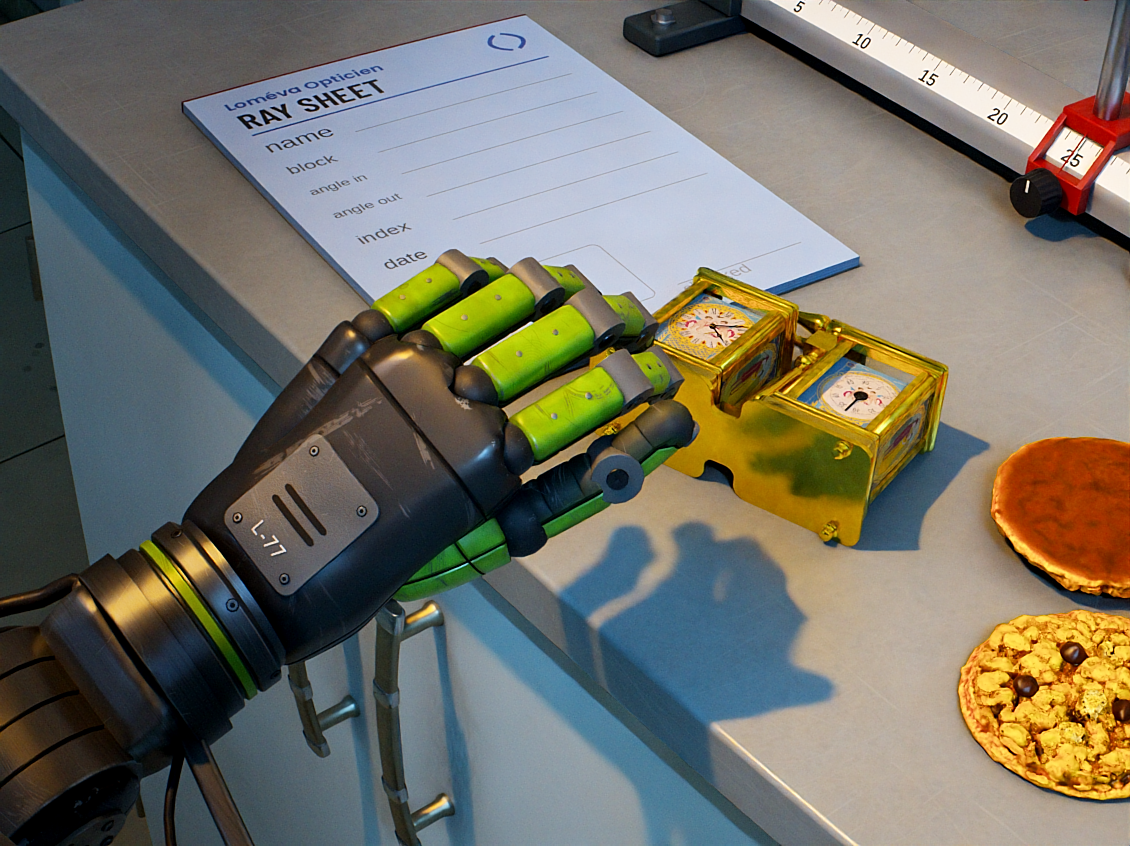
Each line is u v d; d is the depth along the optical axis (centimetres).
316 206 80.8
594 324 56.2
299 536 51.7
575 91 93.3
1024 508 70.8
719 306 74.5
